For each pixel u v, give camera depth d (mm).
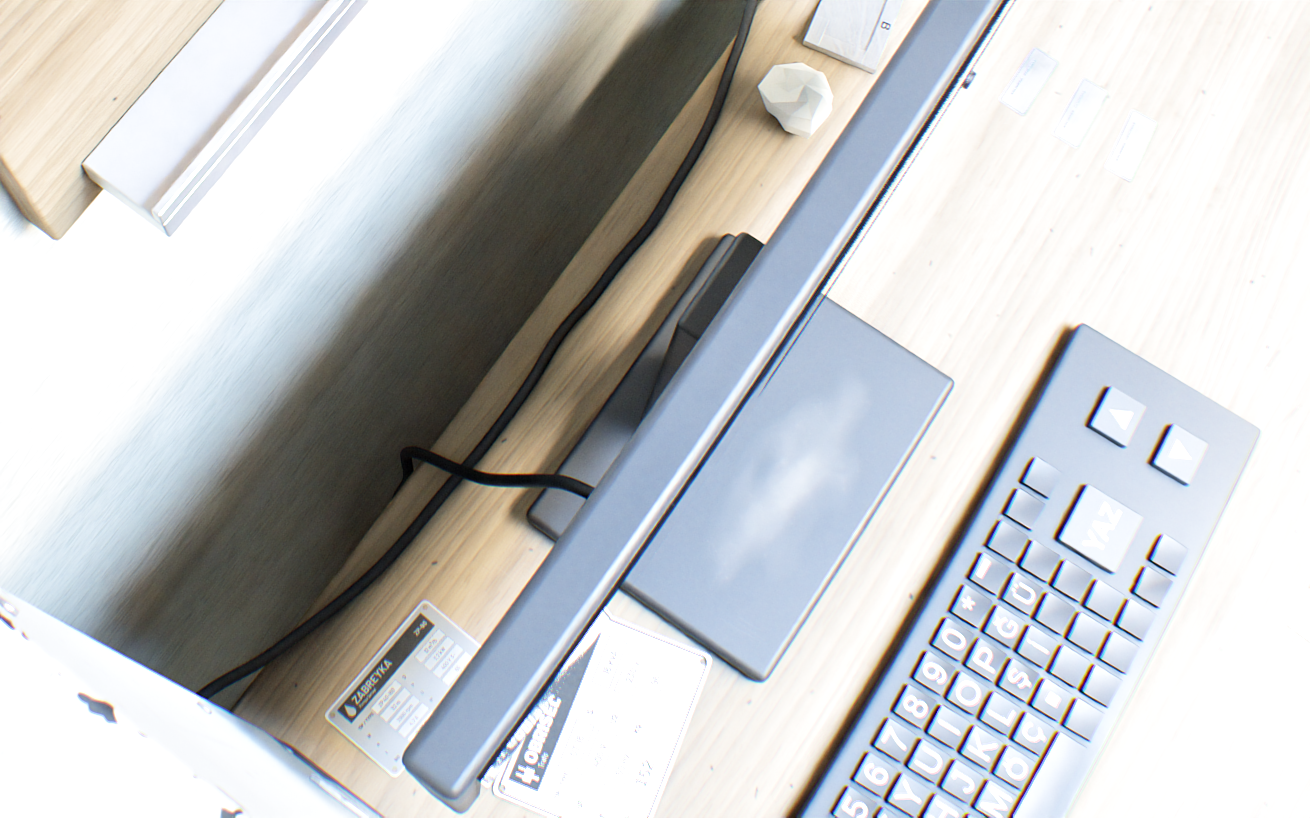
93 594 851
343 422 1123
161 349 732
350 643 975
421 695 959
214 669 1228
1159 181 1089
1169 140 1102
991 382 1033
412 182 932
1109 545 963
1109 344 1025
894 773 912
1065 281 1061
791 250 635
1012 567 966
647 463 601
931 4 681
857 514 986
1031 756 916
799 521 986
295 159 745
